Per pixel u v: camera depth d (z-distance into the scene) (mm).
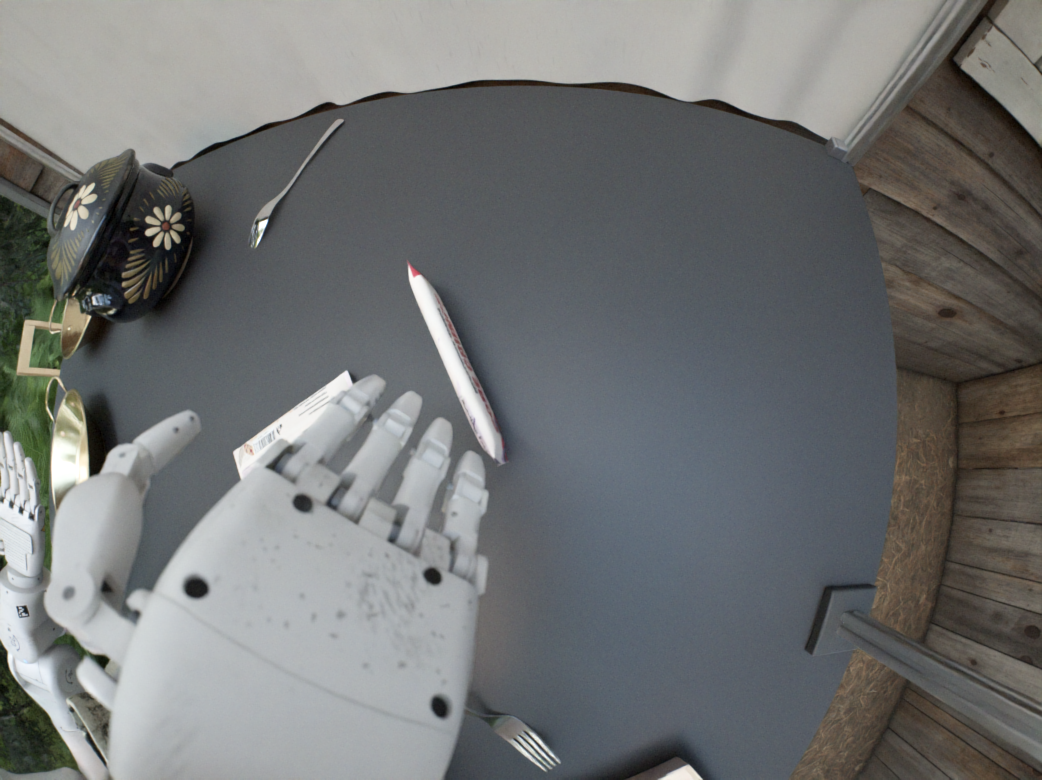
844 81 165
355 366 267
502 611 223
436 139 295
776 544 202
